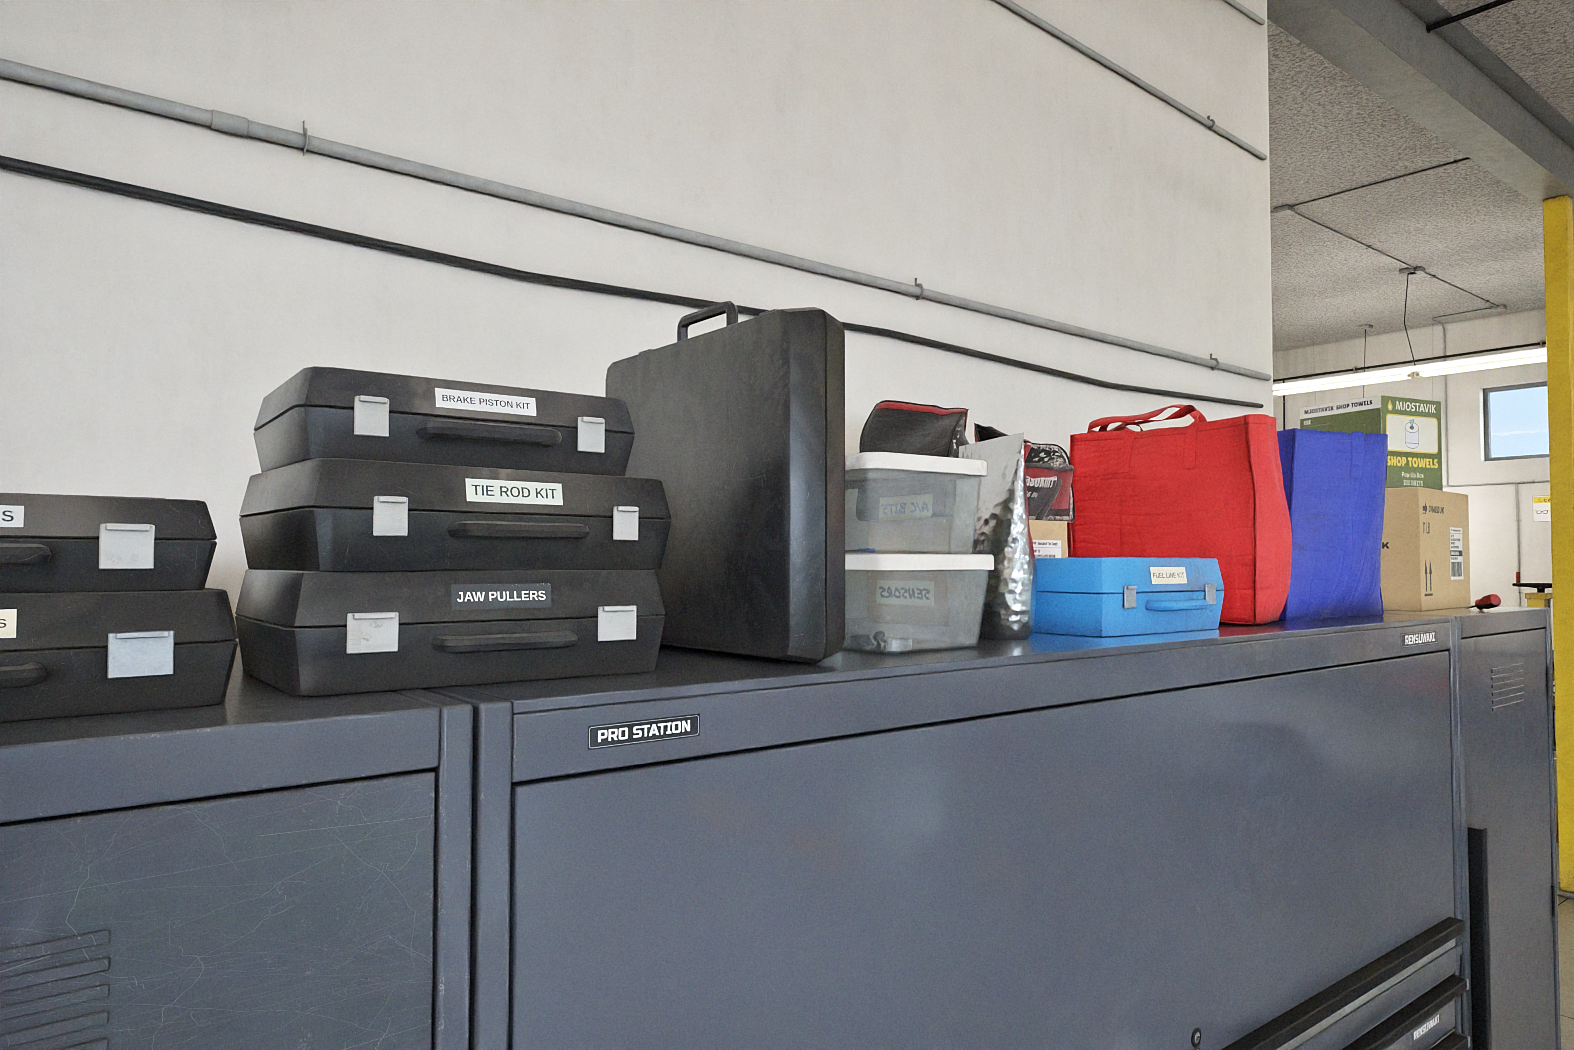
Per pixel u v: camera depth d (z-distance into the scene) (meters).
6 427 1.286
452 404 0.972
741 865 1.013
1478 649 2.310
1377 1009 1.918
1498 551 9.970
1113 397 2.808
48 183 1.320
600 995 0.912
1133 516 2.040
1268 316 3.380
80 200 1.341
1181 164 3.063
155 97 1.382
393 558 0.920
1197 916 1.538
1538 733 2.558
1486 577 10.044
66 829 0.672
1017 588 1.520
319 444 0.907
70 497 0.781
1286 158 6.135
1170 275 3.008
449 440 0.971
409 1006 0.807
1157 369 2.951
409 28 1.619
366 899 0.789
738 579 1.221
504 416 1.002
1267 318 3.375
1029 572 1.523
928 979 1.173
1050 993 1.312
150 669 0.792
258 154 1.477
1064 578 1.638
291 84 1.507
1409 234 7.558
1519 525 9.838
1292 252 8.001
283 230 1.495
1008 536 1.528
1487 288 9.050
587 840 0.908
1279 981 1.691
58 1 1.332
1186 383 3.048
